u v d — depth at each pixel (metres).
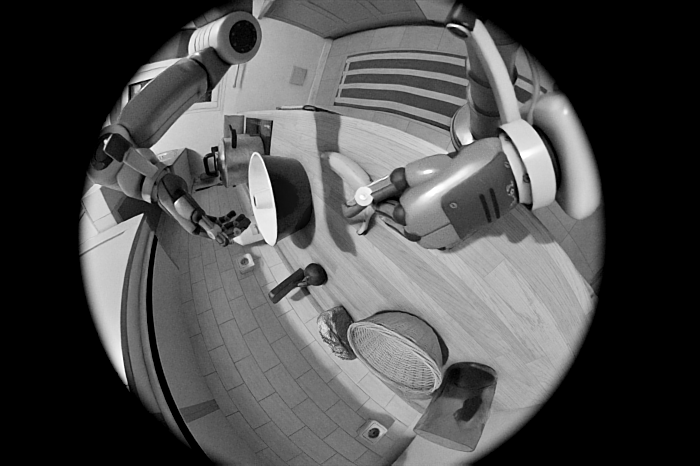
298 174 0.323
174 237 0.513
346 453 0.143
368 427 0.214
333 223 0.326
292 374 0.337
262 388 0.270
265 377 0.301
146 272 0.178
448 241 0.067
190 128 0.711
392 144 0.176
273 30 0.451
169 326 0.205
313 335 0.461
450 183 0.050
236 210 0.823
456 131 0.538
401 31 0.417
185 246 0.513
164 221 0.533
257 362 0.329
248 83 0.789
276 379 0.308
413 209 0.063
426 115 0.710
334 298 0.439
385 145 0.184
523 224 0.087
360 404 0.297
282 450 0.119
